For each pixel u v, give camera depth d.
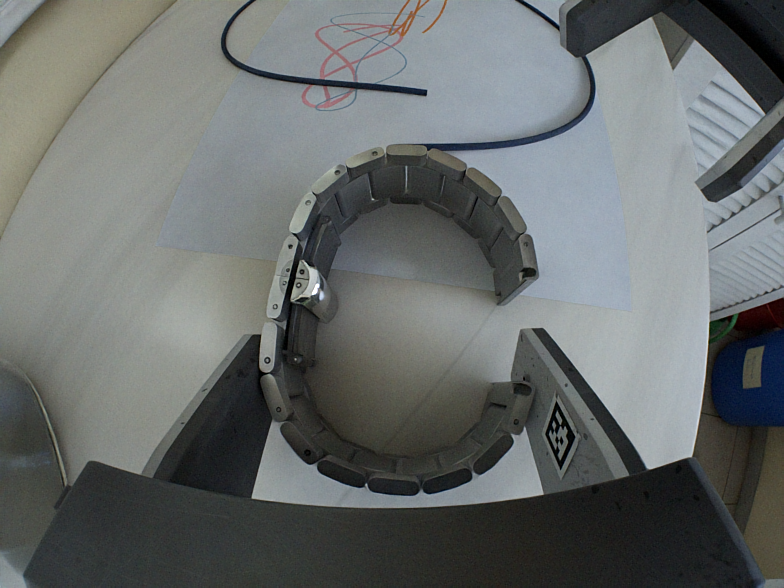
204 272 0.127
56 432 0.105
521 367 0.094
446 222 0.130
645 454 0.102
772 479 0.629
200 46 0.177
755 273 0.488
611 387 0.111
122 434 0.107
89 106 0.170
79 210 0.140
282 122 0.148
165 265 0.128
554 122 0.146
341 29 0.172
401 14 0.176
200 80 0.164
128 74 0.176
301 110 0.150
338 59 0.162
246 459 0.071
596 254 0.126
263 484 0.103
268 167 0.140
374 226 0.130
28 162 0.151
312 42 0.168
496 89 0.153
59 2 0.112
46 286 0.127
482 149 0.139
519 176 0.137
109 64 0.187
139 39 0.193
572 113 0.149
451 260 0.126
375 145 0.142
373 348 0.117
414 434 0.109
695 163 0.142
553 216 0.131
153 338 0.119
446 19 0.174
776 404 0.578
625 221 0.131
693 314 0.117
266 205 0.135
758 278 0.494
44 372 0.113
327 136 0.145
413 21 0.173
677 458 0.100
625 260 0.125
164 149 0.148
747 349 0.759
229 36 0.178
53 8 0.110
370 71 0.158
